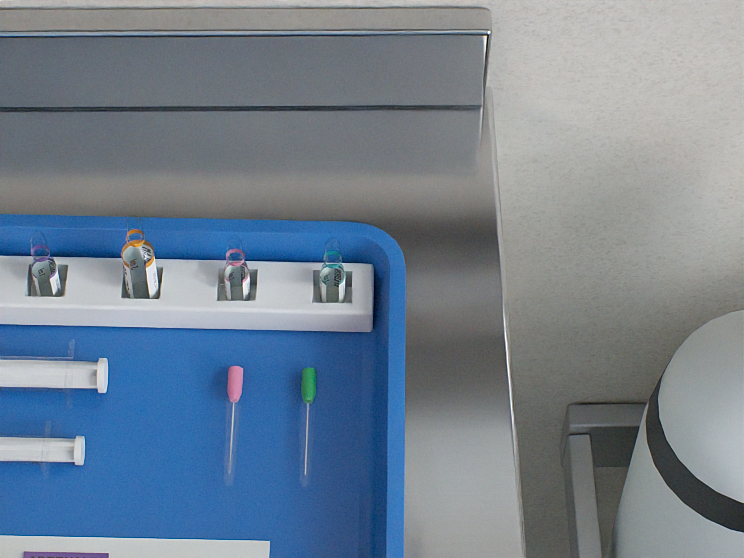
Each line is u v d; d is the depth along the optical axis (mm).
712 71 1030
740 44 1012
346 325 927
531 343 1252
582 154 1088
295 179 990
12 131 1005
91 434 900
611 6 986
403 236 971
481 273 959
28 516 875
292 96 1009
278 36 970
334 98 1011
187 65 986
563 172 1101
